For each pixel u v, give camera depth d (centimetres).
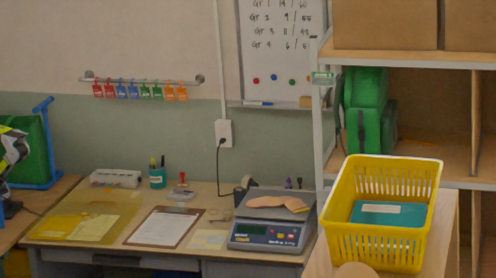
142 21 408.8
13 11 421.6
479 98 369.0
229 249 365.8
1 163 390.5
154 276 406.9
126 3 407.8
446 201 196.8
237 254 362.0
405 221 186.3
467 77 379.0
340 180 186.4
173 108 418.9
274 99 404.8
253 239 362.9
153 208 400.8
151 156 429.4
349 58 340.7
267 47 397.8
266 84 403.4
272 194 385.4
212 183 421.3
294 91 401.4
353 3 340.3
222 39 402.8
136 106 422.9
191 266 370.2
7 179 402.0
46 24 419.9
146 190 418.1
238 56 401.7
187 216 392.4
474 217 354.0
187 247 368.9
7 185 426.3
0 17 424.0
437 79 382.2
